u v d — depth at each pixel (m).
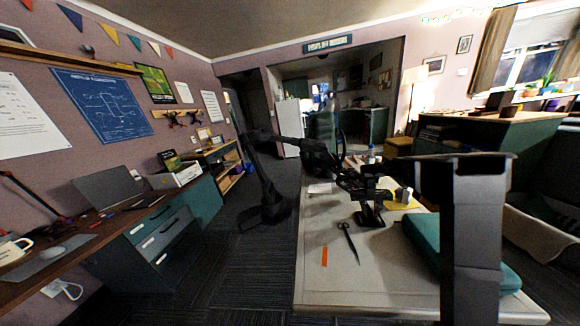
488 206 0.139
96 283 1.104
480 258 0.145
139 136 1.489
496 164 0.139
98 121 1.213
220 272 1.174
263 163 3.499
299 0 1.608
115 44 1.385
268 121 5.452
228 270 1.179
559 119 0.978
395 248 0.464
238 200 2.137
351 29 2.417
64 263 0.629
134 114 1.470
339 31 2.435
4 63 0.857
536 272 0.866
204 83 2.562
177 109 1.968
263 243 1.367
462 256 0.149
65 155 1.032
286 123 3.193
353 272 0.419
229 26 1.853
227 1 1.451
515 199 1.154
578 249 0.786
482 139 1.431
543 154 1.090
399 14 2.266
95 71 1.229
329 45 2.522
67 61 1.064
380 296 0.361
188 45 2.131
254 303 0.946
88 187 0.987
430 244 0.398
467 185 0.141
